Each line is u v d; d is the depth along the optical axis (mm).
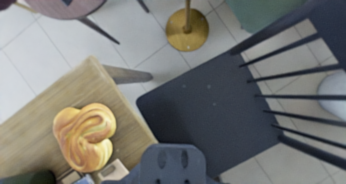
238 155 709
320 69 372
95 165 405
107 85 430
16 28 1203
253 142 700
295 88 1106
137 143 437
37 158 460
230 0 865
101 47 1172
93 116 399
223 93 692
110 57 1173
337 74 974
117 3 1140
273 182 1167
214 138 710
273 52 471
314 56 1083
